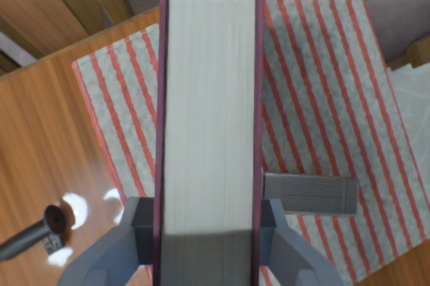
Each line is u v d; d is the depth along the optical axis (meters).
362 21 0.414
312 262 0.084
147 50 0.374
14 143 0.356
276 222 0.100
